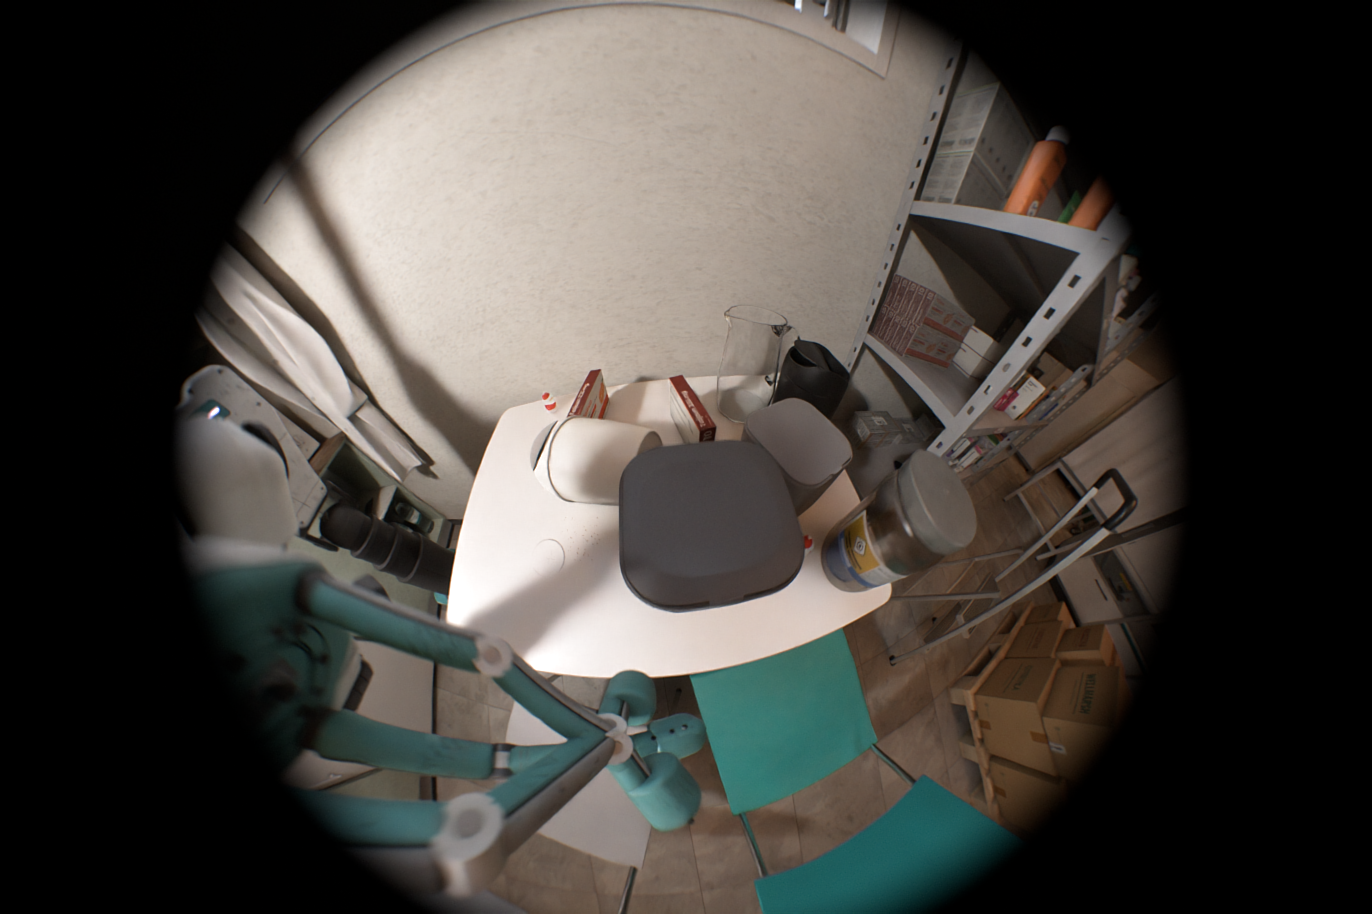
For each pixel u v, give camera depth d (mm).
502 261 260
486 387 477
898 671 582
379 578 435
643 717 64
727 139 150
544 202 199
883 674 596
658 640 255
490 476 401
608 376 551
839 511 356
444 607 757
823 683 373
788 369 342
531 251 266
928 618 697
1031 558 648
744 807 188
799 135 128
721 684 410
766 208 255
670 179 210
